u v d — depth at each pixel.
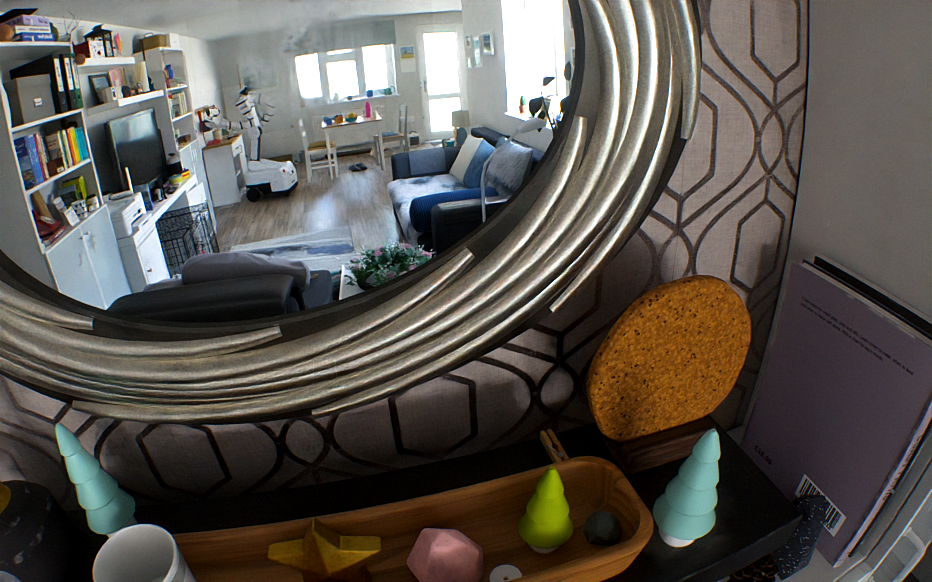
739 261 0.512
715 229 0.484
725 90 0.416
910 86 0.299
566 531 0.335
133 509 0.372
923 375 0.303
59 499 0.447
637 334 0.375
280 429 0.468
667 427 0.432
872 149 0.366
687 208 0.464
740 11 0.381
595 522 0.349
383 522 0.363
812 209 0.469
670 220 0.466
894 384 0.337
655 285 0.496
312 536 0.296
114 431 0.427
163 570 0.326
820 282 0.424
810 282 0.439
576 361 0.514
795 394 0.478
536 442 0.477
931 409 0.297
